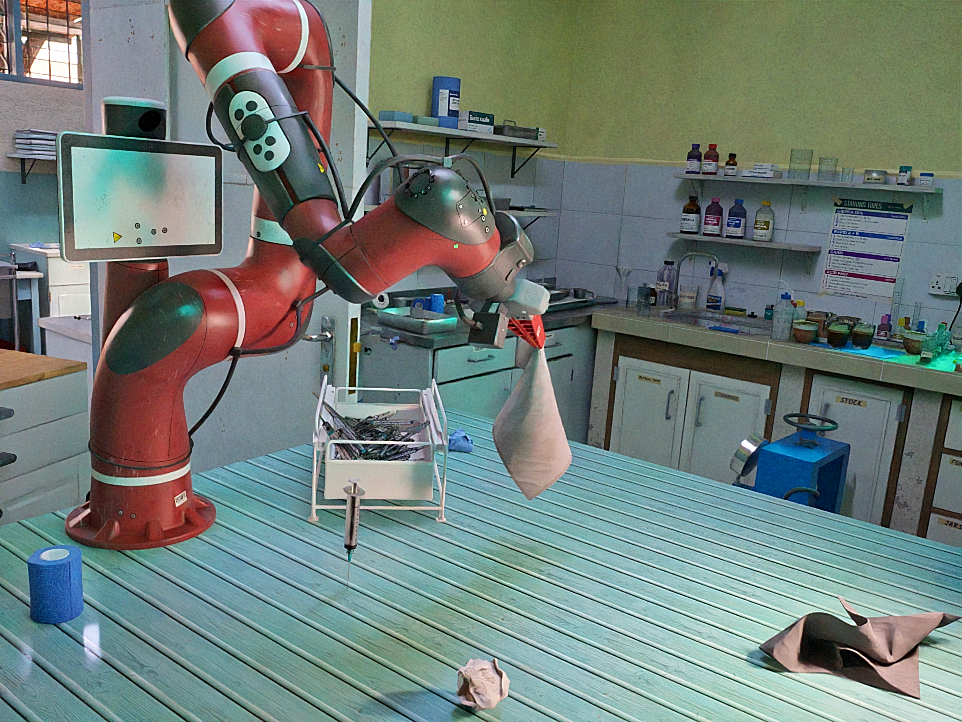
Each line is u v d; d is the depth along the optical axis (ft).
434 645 3.226
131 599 3.409
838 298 11.609
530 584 3.768
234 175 6.723
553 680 3.052
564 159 14.025
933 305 10.890
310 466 5.061
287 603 3.461
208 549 3.892
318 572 3.744
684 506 4.830
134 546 3.828
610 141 13.514
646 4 12.845
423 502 4.625
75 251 3.516
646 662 3.210
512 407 3.985
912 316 11.060
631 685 3.054
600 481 5.145
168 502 3.982
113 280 3.782
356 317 6.292
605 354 11.941
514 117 12.824
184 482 4.067
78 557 3.219
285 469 4.982
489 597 3.625
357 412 5.278
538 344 3.901
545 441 3.921
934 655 3.402
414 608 3.491
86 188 3.510
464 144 12.037
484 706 2.765
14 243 15.915
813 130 11.571
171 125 7.216
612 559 4.078
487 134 11.304
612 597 3.700
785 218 11.919
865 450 9.909
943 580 4.097
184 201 3.936
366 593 3.587
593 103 13.613
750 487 9.372
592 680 3.069
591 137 13.713
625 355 11.745
